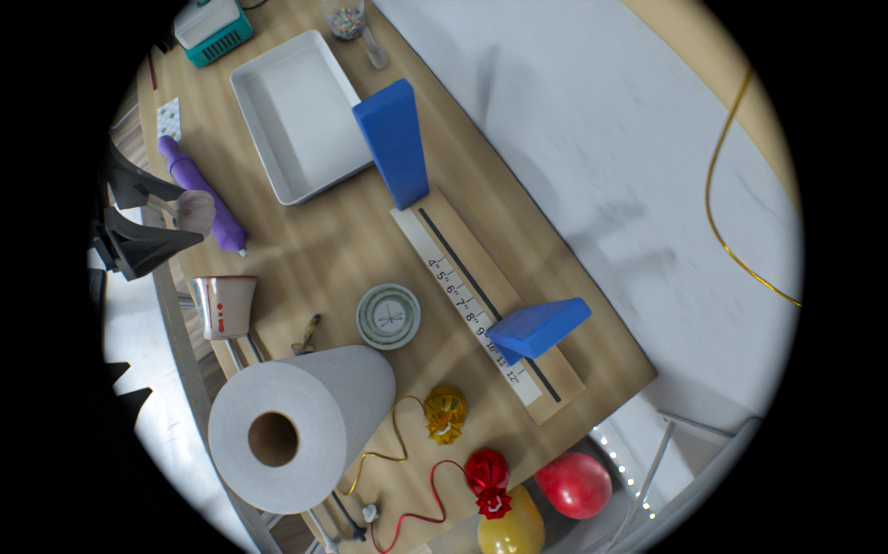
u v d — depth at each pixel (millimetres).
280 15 623
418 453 433
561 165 395
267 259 499
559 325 228
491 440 436
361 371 335
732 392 312
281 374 241
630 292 413
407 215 500
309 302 483
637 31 204
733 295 254
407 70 578
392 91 275
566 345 464
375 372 375
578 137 336
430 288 486
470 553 1055
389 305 472
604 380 451
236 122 560
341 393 255
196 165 542
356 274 492
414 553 1057
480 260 482
